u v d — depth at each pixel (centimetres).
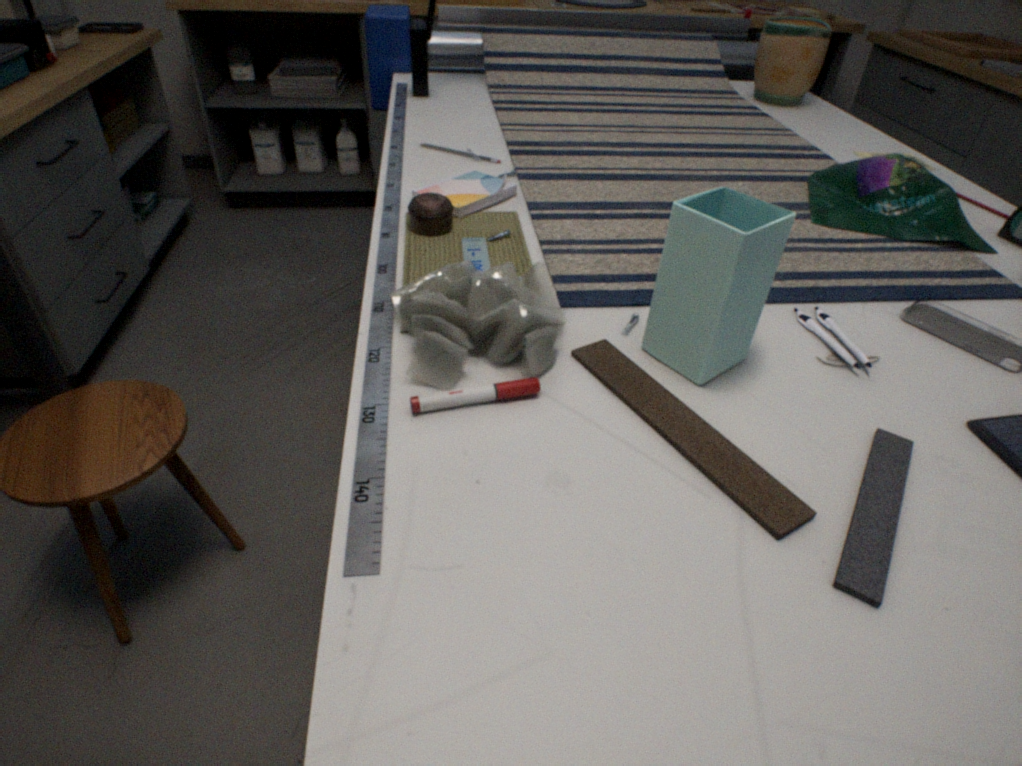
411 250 89.2
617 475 57.3
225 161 291.6
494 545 50.6
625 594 47.6
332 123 327.8
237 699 121.8
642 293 82.4
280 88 273.0
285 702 121.9
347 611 45.4
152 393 124.3
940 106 236.6
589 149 127.2
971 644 45.5
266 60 305.3
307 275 252.0
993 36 277.3
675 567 49.7
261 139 292.0
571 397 65.7
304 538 152.5
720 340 65.1
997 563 51.3
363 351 70.3
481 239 90.2
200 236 274.6
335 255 266.3
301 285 245.7
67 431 114.8
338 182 299.4
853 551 50.7
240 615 135.8
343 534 50.7
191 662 127.0
